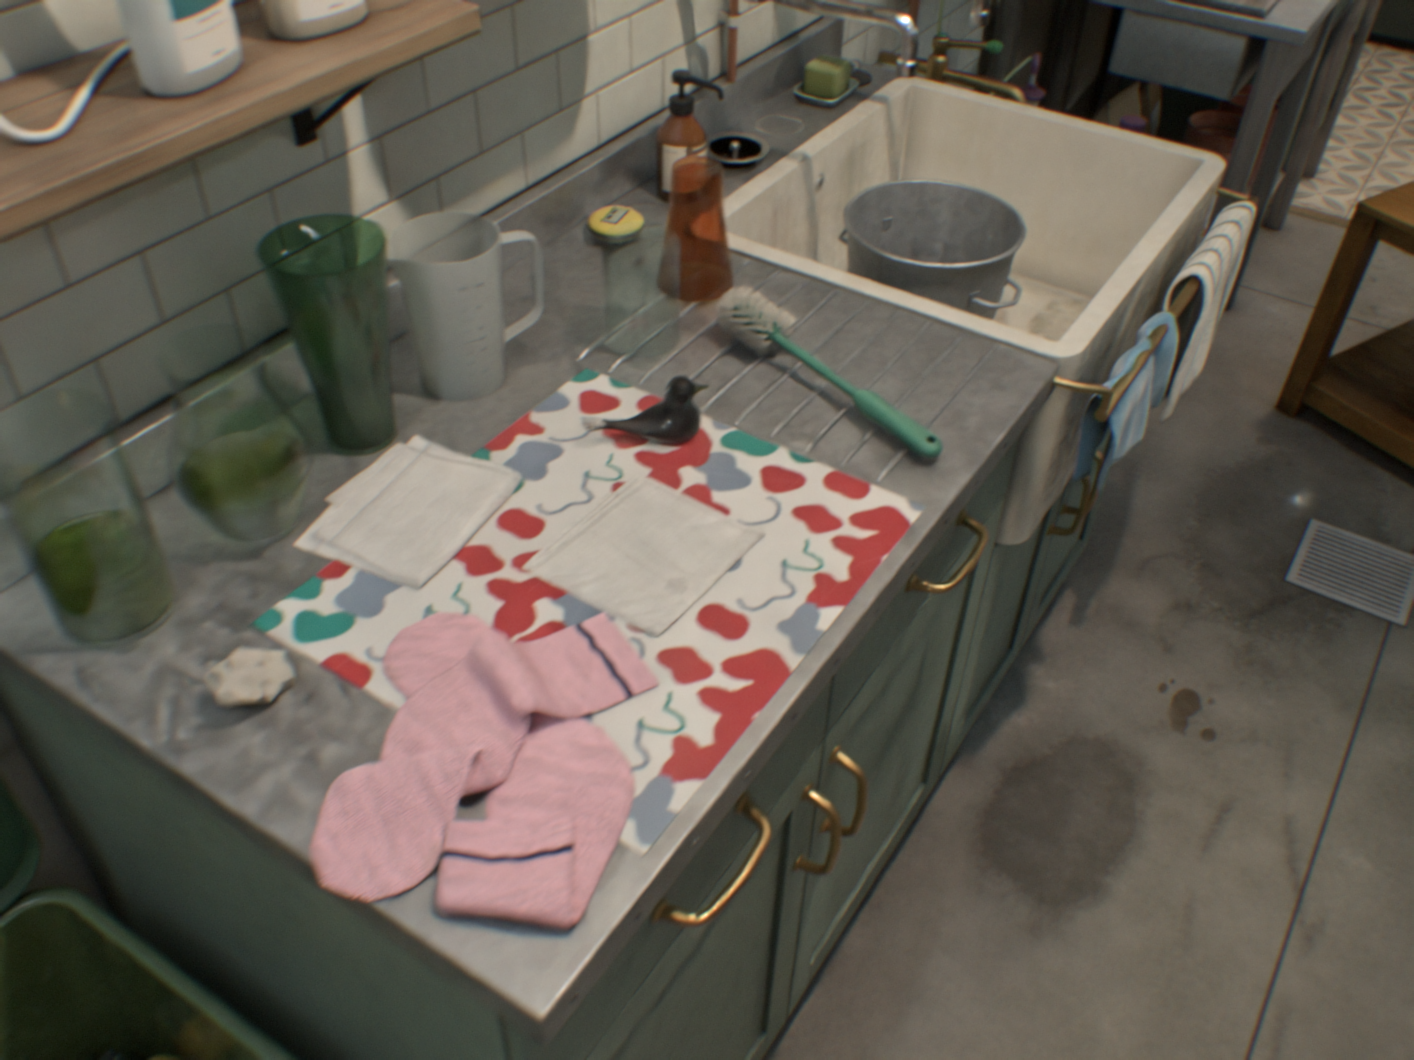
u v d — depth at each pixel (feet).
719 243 5.208
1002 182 6.558
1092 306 4.887
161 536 3.782
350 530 3.783
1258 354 10.056
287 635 3.473
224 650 3.437
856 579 3.694
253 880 3.316
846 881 5.475
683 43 5.619
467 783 3.030
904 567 3.793
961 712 6.184
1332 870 6.409
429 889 2.889
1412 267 11.189
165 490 3.945
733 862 3.748
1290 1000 5.866
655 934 3.368
